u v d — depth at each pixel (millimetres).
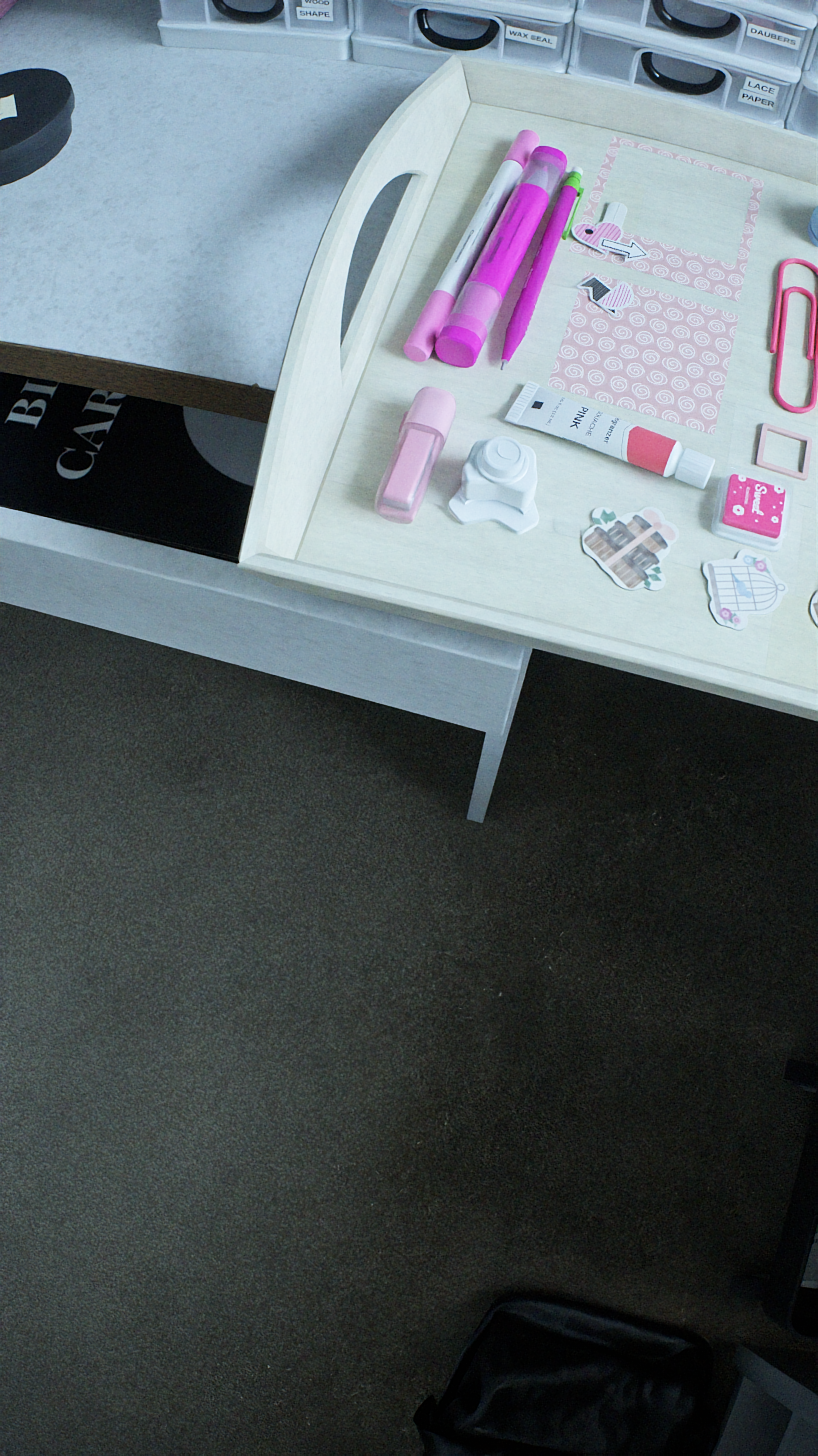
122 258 463
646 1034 1060
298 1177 1007
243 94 508
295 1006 1065
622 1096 1038
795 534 406
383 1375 937
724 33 435
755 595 395
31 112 467
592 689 1188
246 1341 946
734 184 477
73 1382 921
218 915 1096
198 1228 986
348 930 1093
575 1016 1066
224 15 501
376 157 410
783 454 419
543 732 1170
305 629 472
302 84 511
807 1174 909
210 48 526
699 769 1158
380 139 415
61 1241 975
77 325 449
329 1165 1011
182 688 1181
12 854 1113
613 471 414
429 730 1168
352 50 519
